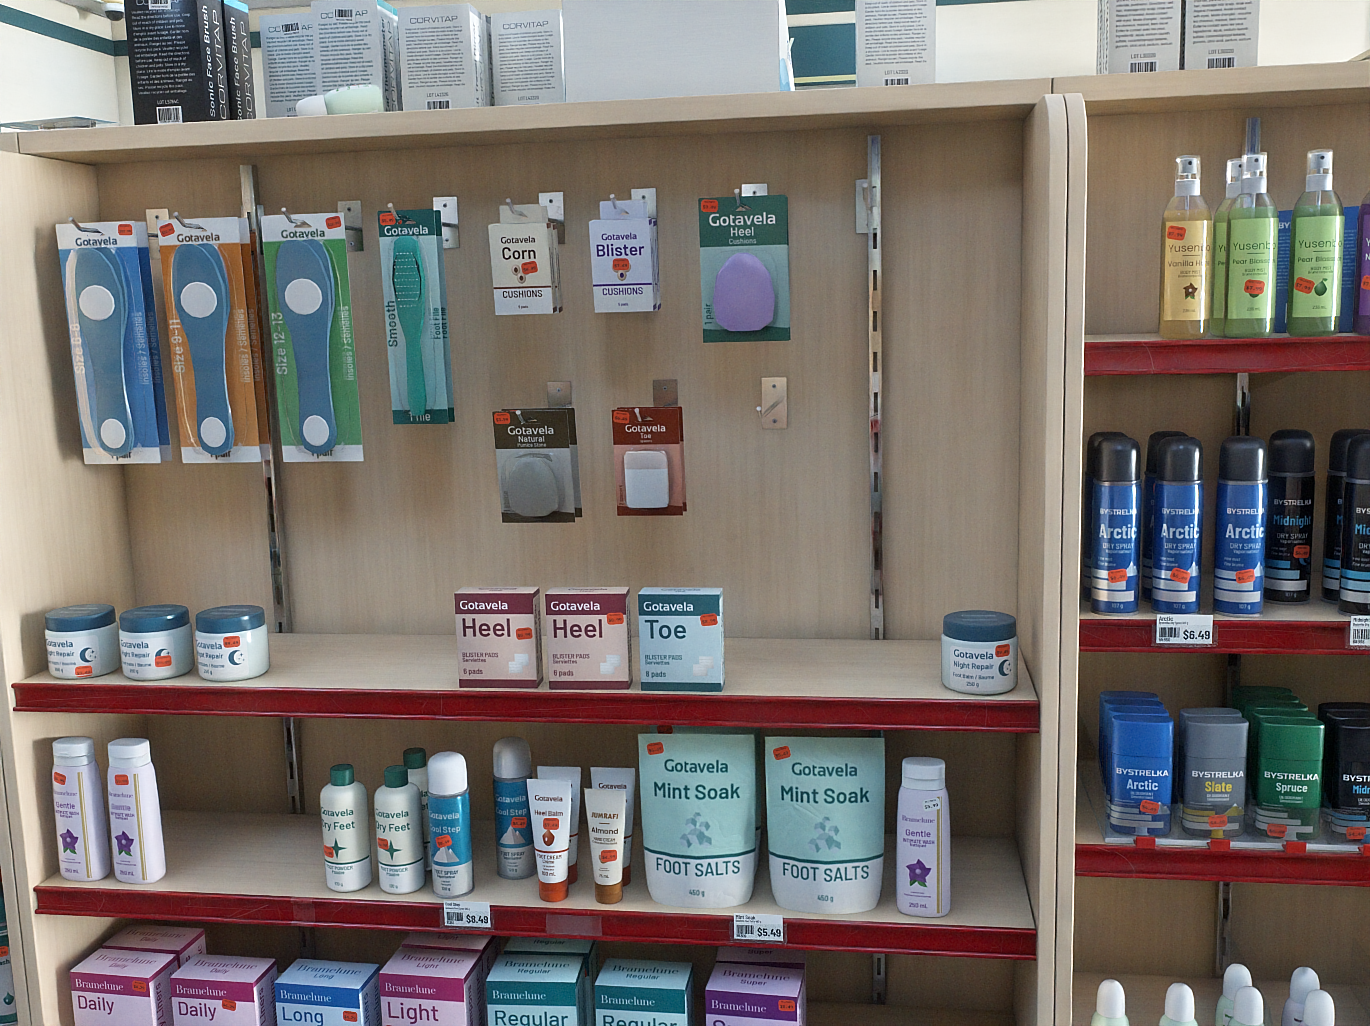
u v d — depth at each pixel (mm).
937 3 6523
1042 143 1415
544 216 1614
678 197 1705
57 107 6725
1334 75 1445
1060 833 1463
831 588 1754
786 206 1568
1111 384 1660
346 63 1763
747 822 1569
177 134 1653
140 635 1624
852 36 6590
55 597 1729
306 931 1934
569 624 1537
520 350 1768
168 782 1949
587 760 1844
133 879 1679
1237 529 1410
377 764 1894
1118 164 1619
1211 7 1599
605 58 1606
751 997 1575
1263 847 1448
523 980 1619
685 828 1562
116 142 1667
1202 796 1452
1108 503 1428
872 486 1708
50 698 1640
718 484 1756
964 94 1506
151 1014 1702
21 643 1661
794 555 1755
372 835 1818
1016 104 1500
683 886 1568
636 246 1559
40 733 1698
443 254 1637
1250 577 1415
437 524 1824
